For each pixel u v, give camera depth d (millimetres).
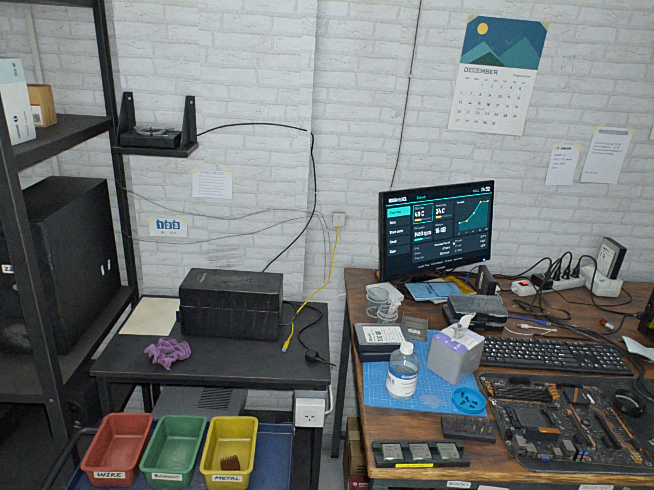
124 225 1614
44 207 1247
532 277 1595
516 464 930
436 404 1068
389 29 1387
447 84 1454
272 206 1549
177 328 1484
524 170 1574
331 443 2074
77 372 1290
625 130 1523
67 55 1401
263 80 1384
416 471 903
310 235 1660
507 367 1211
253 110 1419
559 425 1027
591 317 1479
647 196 1620
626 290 1669
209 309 1407
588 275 1656
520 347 1275
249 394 1882
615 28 1396
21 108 1060
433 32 1392
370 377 1140
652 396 1142
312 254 1692
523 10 1371
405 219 1385
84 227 1382
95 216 1450
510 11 1372
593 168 1574
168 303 1613
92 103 1460
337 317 1807
